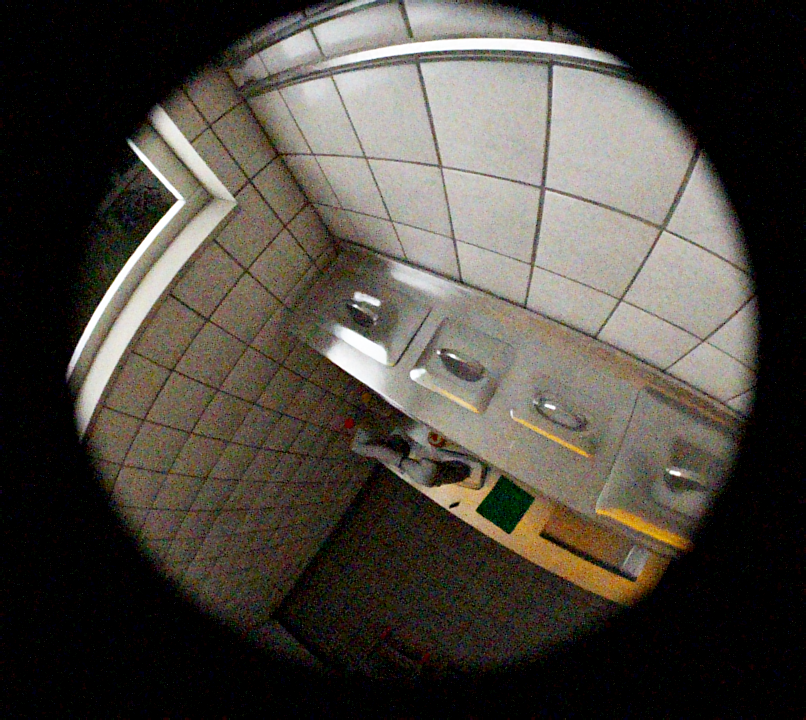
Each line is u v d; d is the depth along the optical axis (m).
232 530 0.938
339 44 0.260
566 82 0.191
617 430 0.452
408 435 1.297
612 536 1.004
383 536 1.887
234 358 0.710
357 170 0.487
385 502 1.997
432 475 0.731
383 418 1.362
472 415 0.535
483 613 1.486
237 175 0.515
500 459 0.488
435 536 1.811
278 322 0.792
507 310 0.585
